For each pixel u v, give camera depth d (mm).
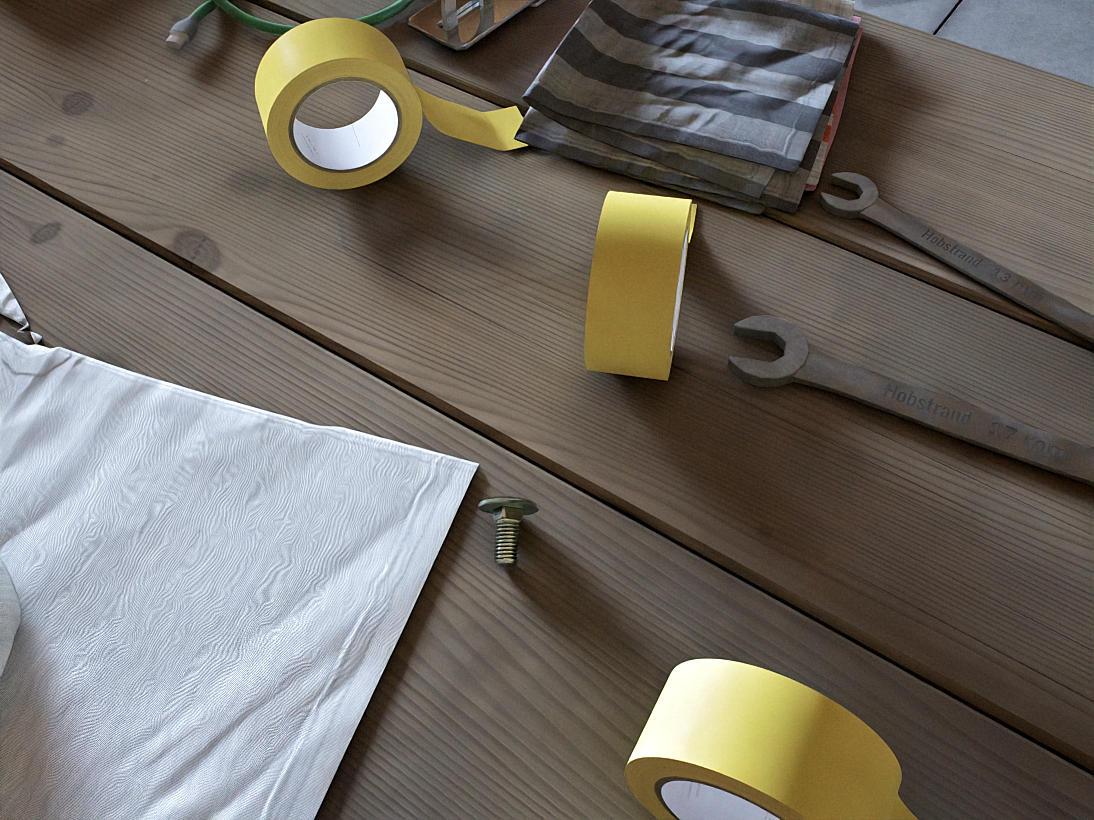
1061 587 414
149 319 511
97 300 519
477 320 504
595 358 445
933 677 395
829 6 621
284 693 395
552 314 505
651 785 336
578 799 371
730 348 490
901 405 460
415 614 415
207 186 567
